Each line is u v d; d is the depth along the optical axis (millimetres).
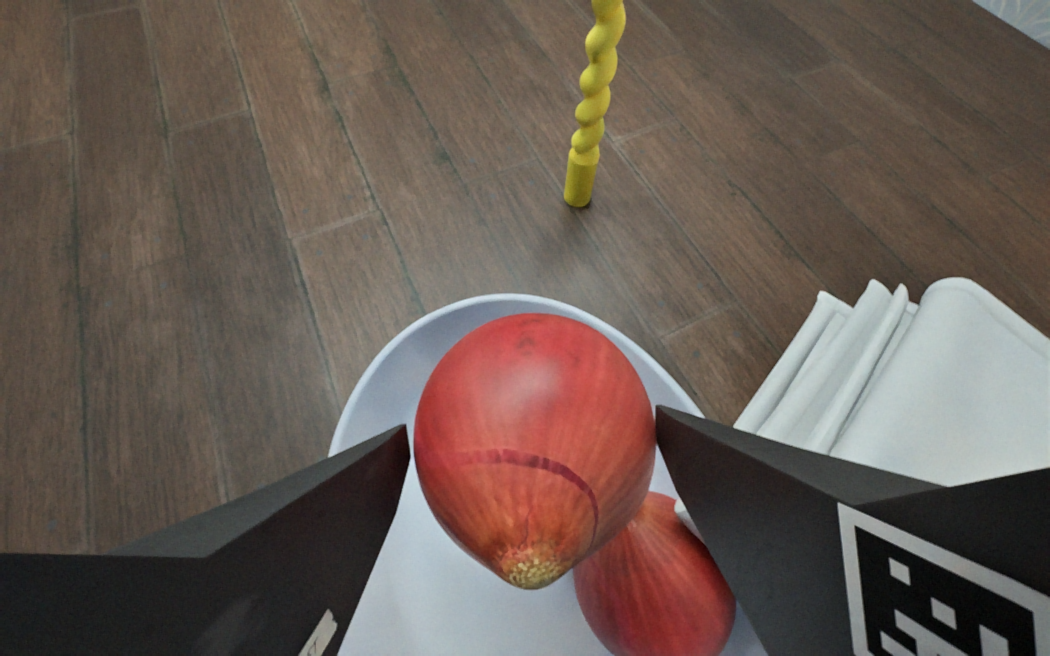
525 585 78
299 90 372
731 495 71
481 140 352
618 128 364
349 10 426
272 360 263
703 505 81
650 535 155
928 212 334
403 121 359
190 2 423
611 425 88
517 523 77
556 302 225
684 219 323
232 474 233
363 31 412
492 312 232
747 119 375
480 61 398
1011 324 217
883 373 194
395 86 378
